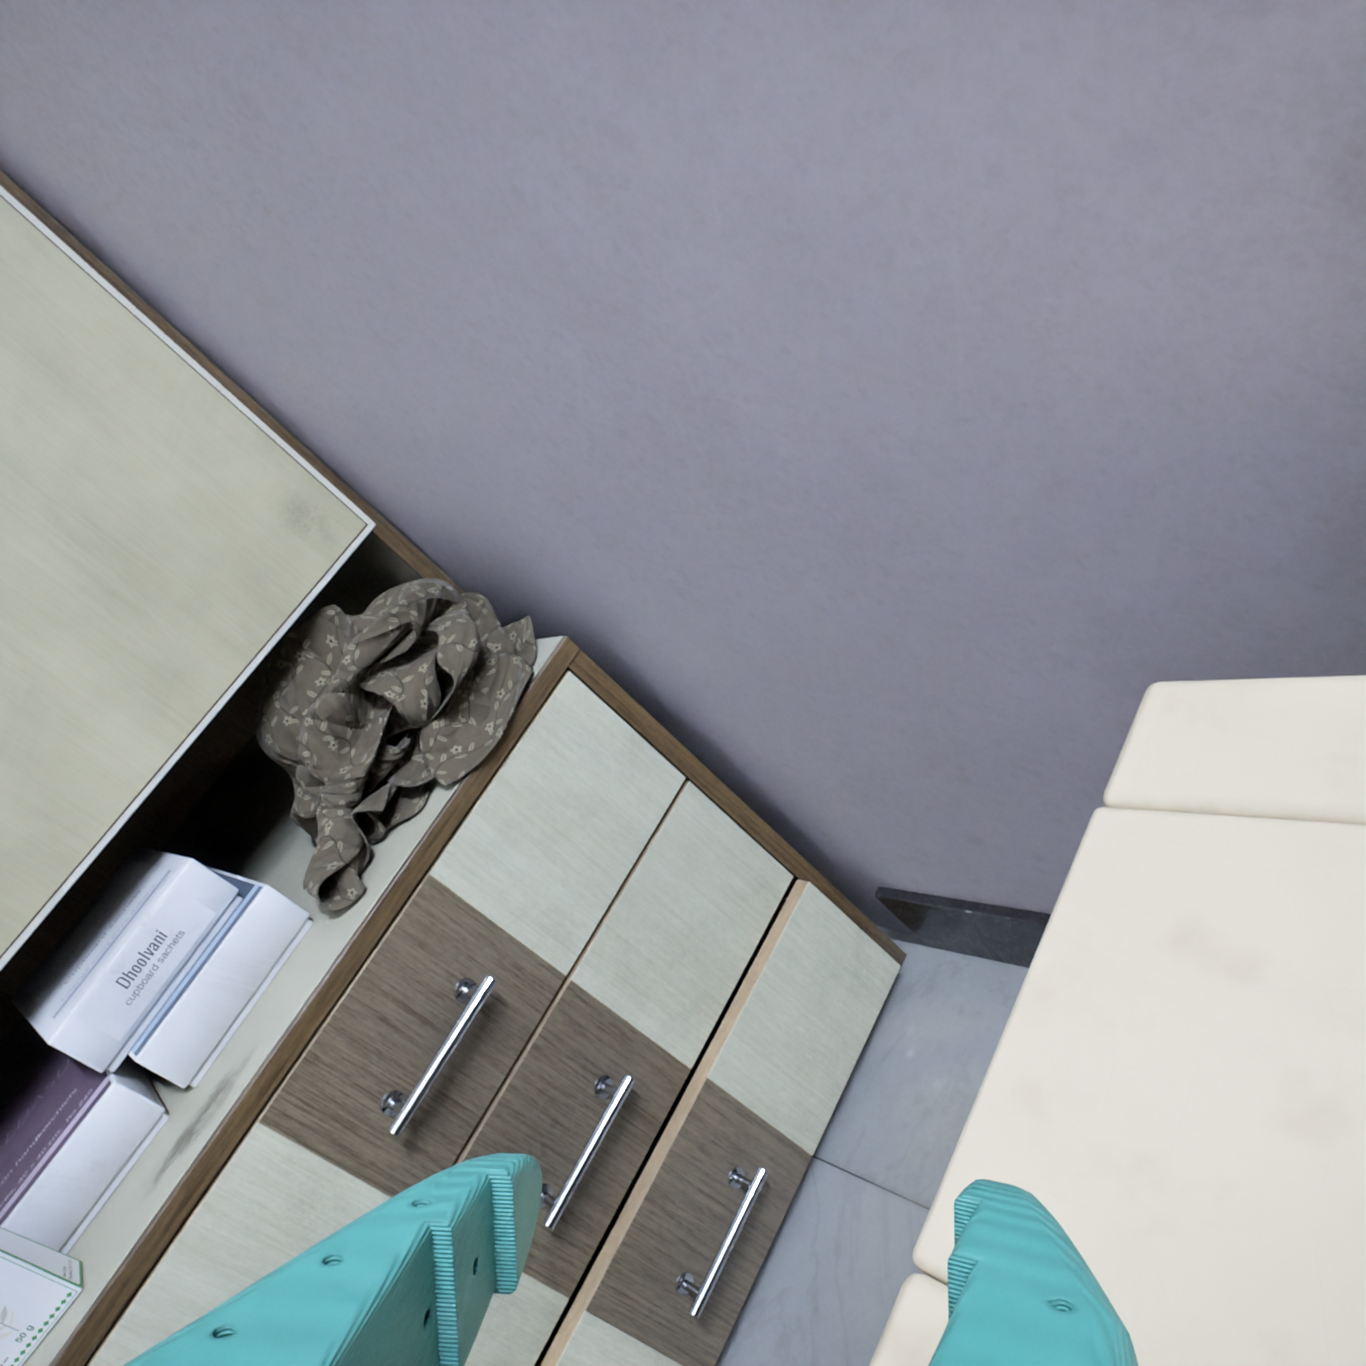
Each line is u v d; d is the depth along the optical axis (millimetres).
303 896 964
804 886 1086
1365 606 514
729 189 508
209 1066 853
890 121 439
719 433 661
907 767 889
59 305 855
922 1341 321
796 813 1095
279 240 739
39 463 841
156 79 665
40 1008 877
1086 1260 306
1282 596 535
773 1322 1004
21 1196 790
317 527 962
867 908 1215
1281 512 495
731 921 1050
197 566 903
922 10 398
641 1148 977
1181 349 455
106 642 860
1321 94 354
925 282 494
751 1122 1027
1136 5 361
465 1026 852
